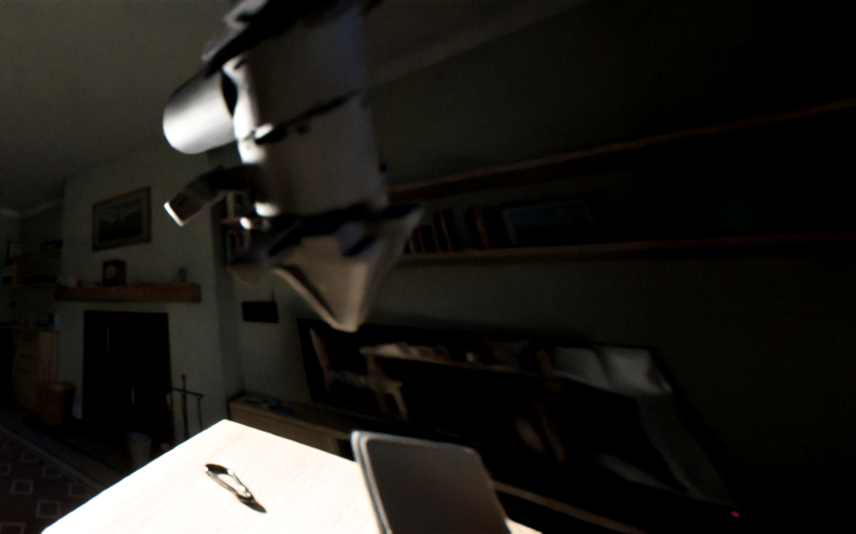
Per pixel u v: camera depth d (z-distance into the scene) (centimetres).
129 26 153.1
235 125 20.5
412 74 175.5
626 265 134.6
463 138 160.1
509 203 149.3
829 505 119.1
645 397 117.9
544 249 128.2
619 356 120.3
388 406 145.3
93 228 276.4
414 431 155.2
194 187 24.7
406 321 160.1
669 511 122.3
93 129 235.2
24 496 152.6
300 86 16.7
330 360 158.7
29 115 221.6
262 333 198.8
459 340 136.2
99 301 254.2
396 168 171.2
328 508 34.2
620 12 147.3
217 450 44.1
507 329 144.5
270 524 30.3
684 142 123.0
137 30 155.0
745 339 124.9
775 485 121.7
